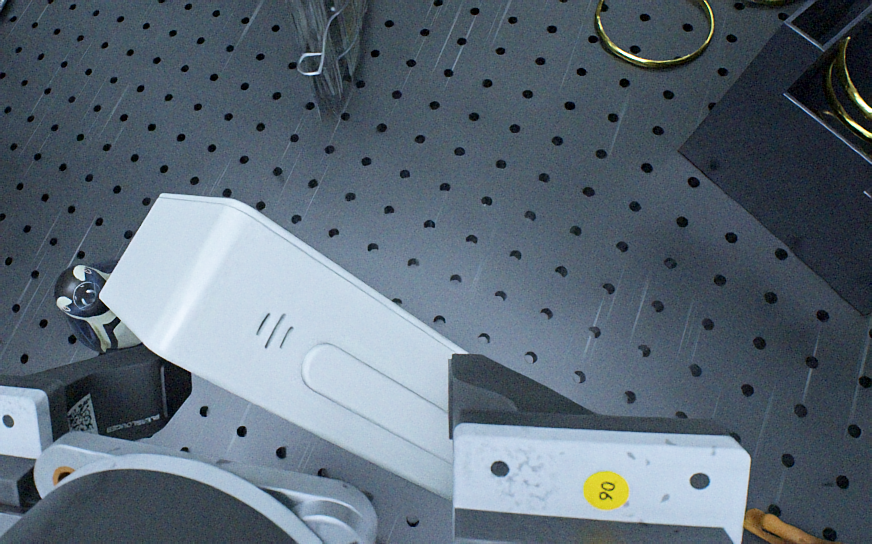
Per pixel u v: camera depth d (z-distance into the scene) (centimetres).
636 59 35.2
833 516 25.6
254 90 41.6
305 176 38.4
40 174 43.5
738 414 28.1
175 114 42.5
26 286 40.5
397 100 38.7
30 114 45.8
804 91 30.0
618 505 8.9
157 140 42.1
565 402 12.7
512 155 35.6
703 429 9.0
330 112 37.6
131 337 34.5
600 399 29.9
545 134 35.5
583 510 9.1
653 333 30.4
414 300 34.0
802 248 29.2
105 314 31.7
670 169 33.0
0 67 48.4
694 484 8.6
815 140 24.6
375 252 35.5
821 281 29.2
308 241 36.8
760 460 27.2
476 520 9.3
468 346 32.4
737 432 27.9
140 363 16.7
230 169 39.8
